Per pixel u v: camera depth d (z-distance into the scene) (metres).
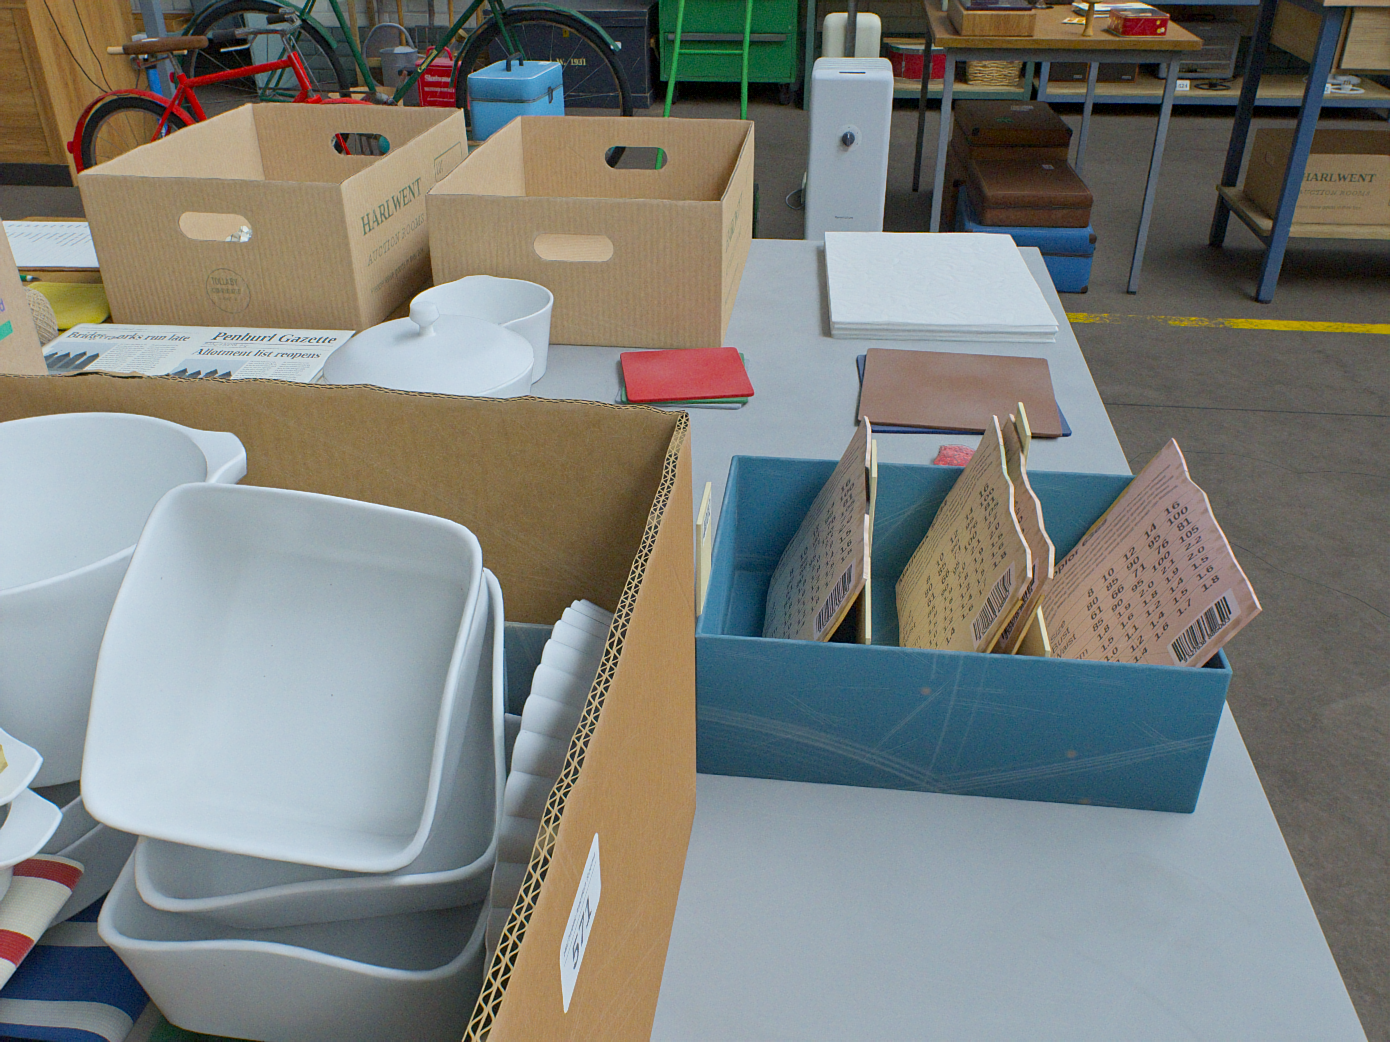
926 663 0.680
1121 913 0.645
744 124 1.624
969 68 5.870
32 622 0.489
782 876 0.670
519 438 0.604
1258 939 0.630
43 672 0.505
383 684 0.509
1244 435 2.746
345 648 0.513
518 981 0.299
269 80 4.435
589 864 0.377
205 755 0.505
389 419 0.611
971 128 4.007
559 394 1.249
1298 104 5.648
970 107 4.279
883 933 0.635
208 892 0.509
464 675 0.466
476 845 0.529
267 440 0.627
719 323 1.332
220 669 0.513
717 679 0.705
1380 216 3.484
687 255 1.297
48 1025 0.526
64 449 0.621
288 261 1.357
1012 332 1.363
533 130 1.665
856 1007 0.595
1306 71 6.074
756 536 0.922
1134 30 3.218
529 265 1.326
